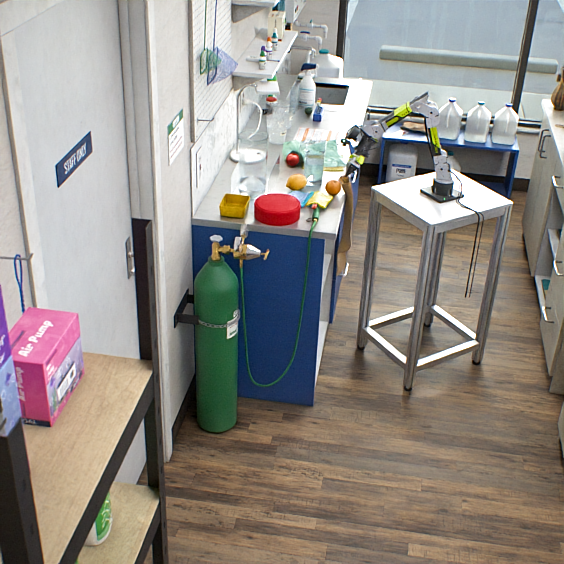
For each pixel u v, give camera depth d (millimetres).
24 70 1985
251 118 4493
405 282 4860
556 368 3952
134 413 1437
